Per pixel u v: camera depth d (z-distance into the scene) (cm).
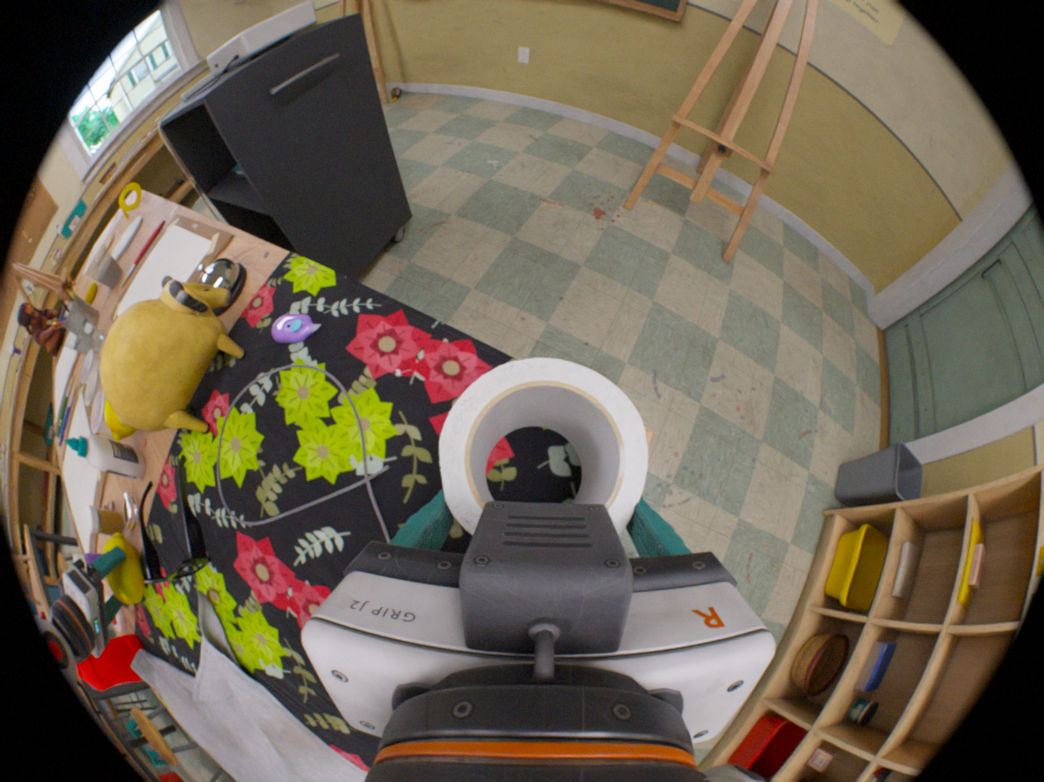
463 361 28.8
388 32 122.1
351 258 97.9
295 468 25.1
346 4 91.1
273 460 25.1
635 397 107.6
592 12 88.4
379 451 26.1
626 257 125.7
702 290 123.5
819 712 47.2
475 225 127.1
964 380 57.5
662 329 116.2
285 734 15.3
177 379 19.0
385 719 5.0
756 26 55.5
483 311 114.4
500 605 5.3
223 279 27.4
